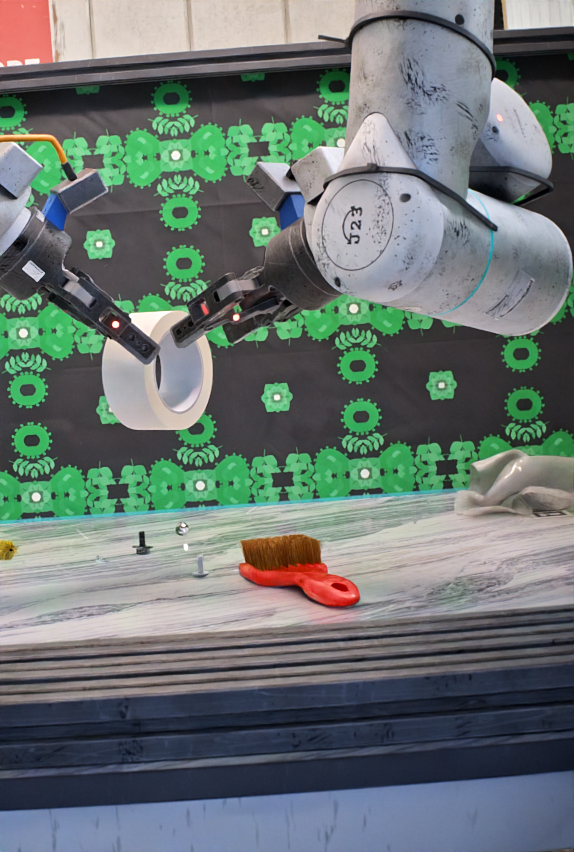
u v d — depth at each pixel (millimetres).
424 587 1289
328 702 833
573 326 1885
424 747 826
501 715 830
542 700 835
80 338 1912
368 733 833
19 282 1350
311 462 1907
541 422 1893
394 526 1652
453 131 1060
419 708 838
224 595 1328
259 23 2147
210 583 1393
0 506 1926
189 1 2148
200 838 838
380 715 840
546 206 1880
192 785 827
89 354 1913
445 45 1064
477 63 1075
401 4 1072
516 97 1188
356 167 1063
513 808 830
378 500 1878
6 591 1431
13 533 1832
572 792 828
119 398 1405
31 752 842
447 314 1116
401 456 1902
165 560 1545
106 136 1899
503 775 819
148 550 1594
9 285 1358
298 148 1890
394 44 1071
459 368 1894
